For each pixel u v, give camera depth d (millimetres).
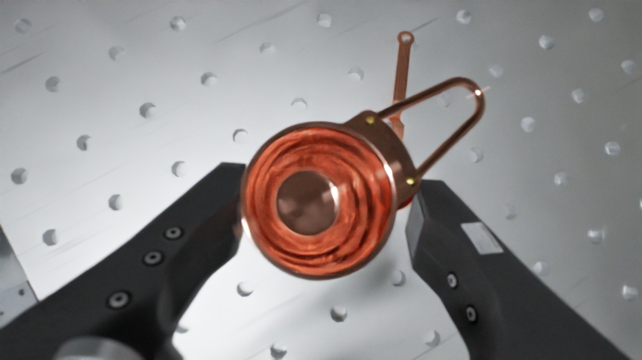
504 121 336
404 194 142
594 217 333
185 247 113
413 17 340
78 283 98
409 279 317
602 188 336
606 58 348
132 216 308
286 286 311
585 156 337
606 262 329
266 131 322
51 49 317
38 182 306
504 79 340
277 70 328
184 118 319
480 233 125
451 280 127
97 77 317
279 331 307
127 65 320
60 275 301
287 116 324
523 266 116
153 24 325
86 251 304
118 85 318
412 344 312
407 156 144
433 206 135
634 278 329
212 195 130
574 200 333
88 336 88
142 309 94
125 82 318
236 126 321
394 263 318
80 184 308
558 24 348
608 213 334
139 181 311
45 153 309
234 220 134
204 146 317
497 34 344
